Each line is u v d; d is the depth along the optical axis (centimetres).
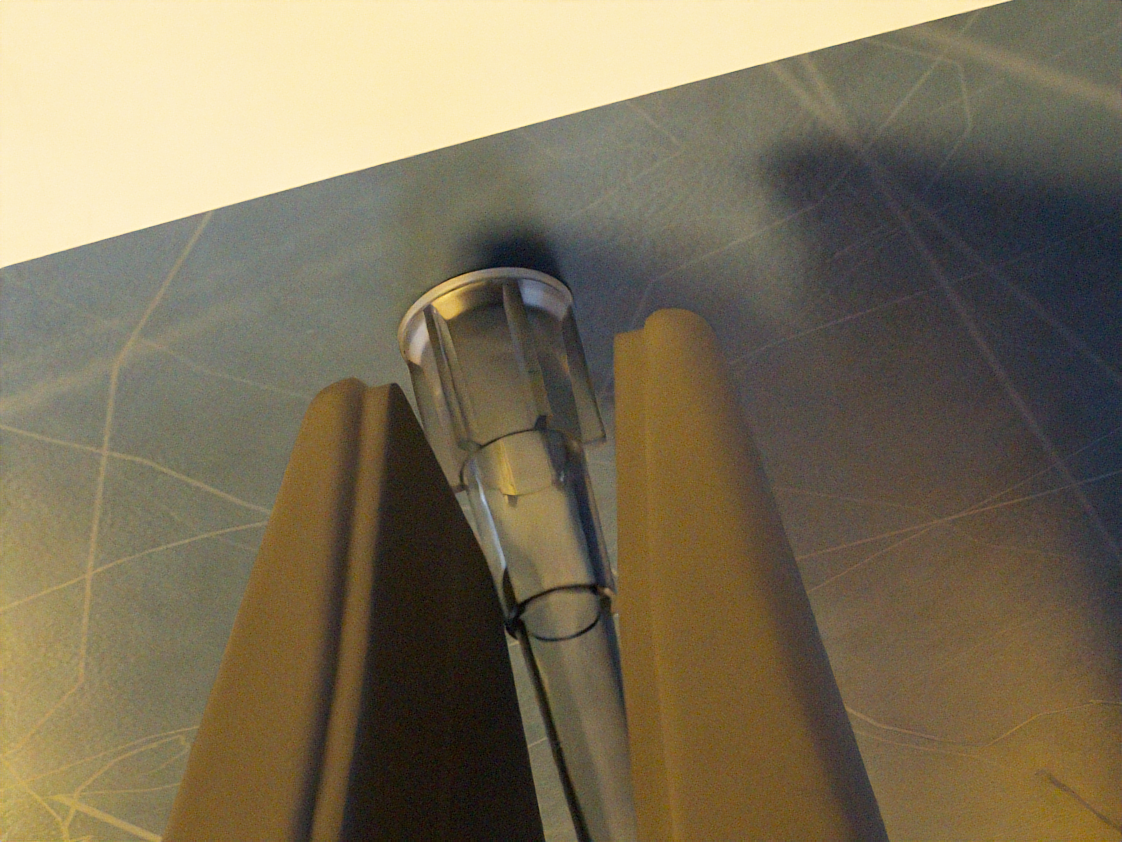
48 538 9.7
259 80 7.7
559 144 8.2
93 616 10.3
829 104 8.4
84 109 7.6
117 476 9.4
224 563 10.1
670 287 9.1
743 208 8.8
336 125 7.9
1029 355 10.1
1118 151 8.9
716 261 9.0
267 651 6.8
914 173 8.8
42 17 7.2
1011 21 8.2
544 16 7.7
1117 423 10.7
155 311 8.6
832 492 10.7
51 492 9.4
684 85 8.1
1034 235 9.3
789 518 10.8
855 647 12.1
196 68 7.5
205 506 9.7
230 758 6.5
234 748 6.5
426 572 7.5
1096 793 14.6
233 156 7.9
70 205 8.0
